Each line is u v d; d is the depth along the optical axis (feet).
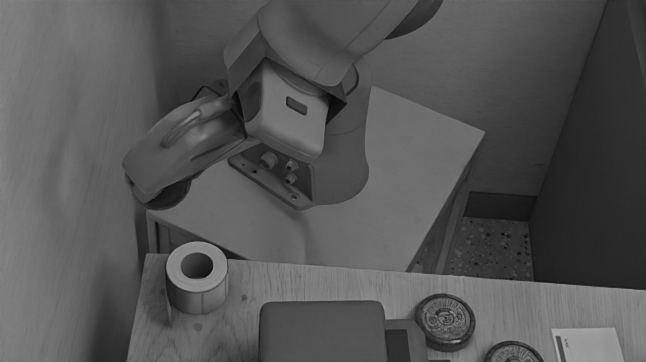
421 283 4.321
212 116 2.755
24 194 3.133
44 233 3.427
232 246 5.132
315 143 2.727
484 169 7.334
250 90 2.706
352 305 3.736
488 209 7.609
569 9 6.219
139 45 5.101
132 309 5.549
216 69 6.703
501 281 4.356
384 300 4.254
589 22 6.289
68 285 3.868
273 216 5.268
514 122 6.965
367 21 2.619
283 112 2.683
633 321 4.277
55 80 3.416
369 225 5.276
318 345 3.621
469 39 6.428
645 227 5.139
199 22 6.409
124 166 2.773
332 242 5.192
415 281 4.325
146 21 5.266
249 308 4.183
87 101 3.957
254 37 2.738
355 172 5.301
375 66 6.630
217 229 5.191
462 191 5.967
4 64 2.818
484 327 4.206
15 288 3.113
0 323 2.977
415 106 5.832
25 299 3.243
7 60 2.844
